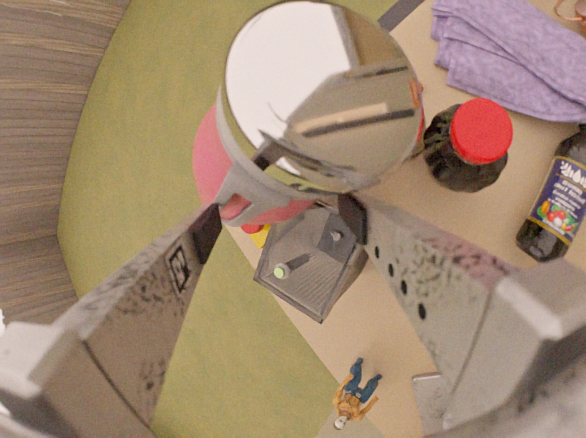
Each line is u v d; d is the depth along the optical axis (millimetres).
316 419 1575
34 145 2601
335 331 412
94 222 2869
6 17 1106
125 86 2158
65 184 3499
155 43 1861
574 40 151
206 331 1966
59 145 2966
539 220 211
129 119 2150
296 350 1557
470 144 101
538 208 215
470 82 255
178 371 2351
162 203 1999
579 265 220
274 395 1724
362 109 54
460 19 233
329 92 51
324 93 51
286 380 1641
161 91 1861
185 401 2440
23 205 3119
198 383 2202
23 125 2244
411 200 330
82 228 3183
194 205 1804
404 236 54
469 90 262
